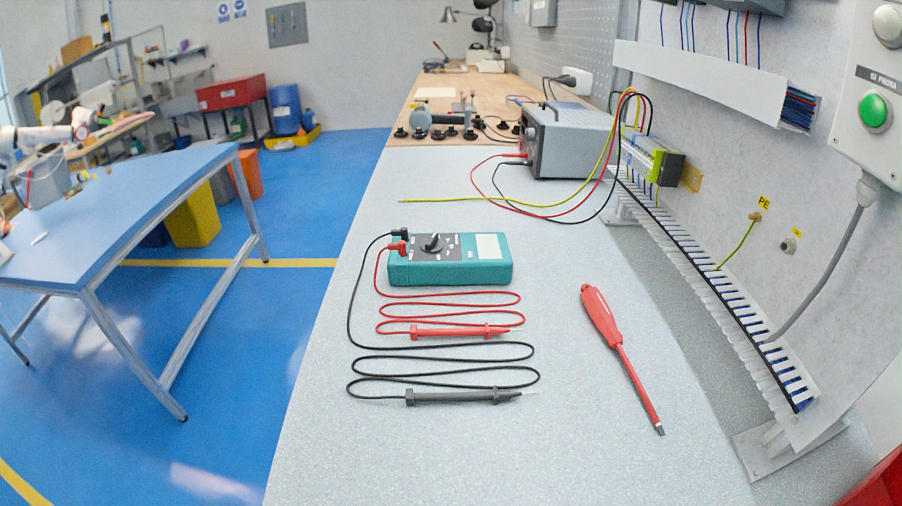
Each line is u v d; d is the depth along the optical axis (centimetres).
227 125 412.6
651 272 51.2
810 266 21.3
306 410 32.7
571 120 76.8
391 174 82.7
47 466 68.5
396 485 26.7
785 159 23.8
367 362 38.3
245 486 93.1
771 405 21.3
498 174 82.4
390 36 378.0
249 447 106.1
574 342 40.4
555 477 26.9
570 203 70.4
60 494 62.0
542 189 75.8
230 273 158.4
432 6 358.4
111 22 300.0
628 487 25.1
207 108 350.7
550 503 24.9
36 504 51.2
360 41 379.4
